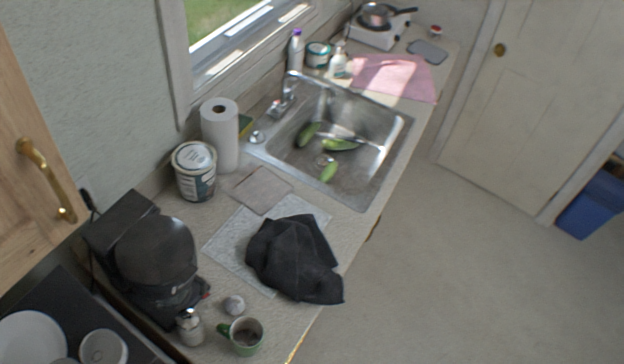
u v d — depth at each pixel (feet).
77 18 2.312
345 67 4.784
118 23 2.587
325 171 4.414
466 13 4.963
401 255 6.187
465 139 6.423
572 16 3.599
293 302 3.044
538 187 5.618
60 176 1.508
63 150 2.796
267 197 3.735
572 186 4.974
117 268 2.798
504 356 4.639
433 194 6.879
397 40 5.189
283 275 3.041
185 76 3.407
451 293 5.546
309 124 5.053
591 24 3.427
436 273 5.835
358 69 4.939
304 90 4.763
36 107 1.262
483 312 5.195
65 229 1.682
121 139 3.238
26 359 2.304
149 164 3.723
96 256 2.842
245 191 3.830
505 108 5.382
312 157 4.756
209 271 3.344
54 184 1.311
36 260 1.627
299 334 2.862
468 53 5.370
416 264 6.021
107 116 2.977
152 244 2.570
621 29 3.077
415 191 6.996
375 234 6.547
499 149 5.921
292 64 4.728
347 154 4.712
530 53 4.485
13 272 1.547
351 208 3.540
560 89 4.374
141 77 3.049
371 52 5.215
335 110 4.924
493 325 5.009
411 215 6.666
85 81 2.635
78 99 2.669
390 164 3.801
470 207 6.530
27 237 1.521
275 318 2.981
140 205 2.804
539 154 5.279
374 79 4.761
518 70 4.816
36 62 2.254
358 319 5.619
